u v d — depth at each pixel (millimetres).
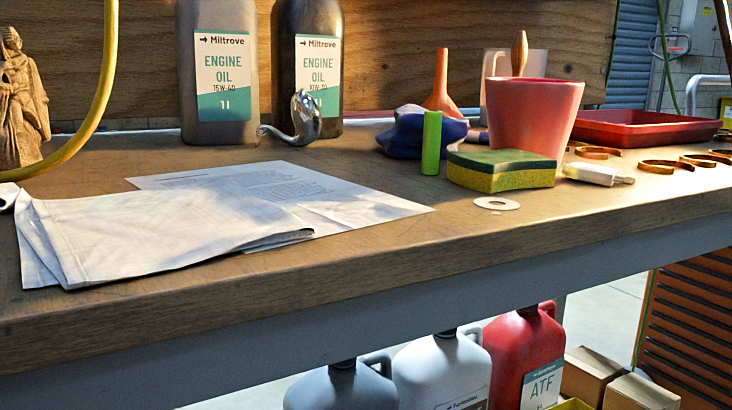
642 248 541
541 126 573
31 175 460
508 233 395
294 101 666
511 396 1091
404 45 958
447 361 982
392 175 547
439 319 416
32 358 248
